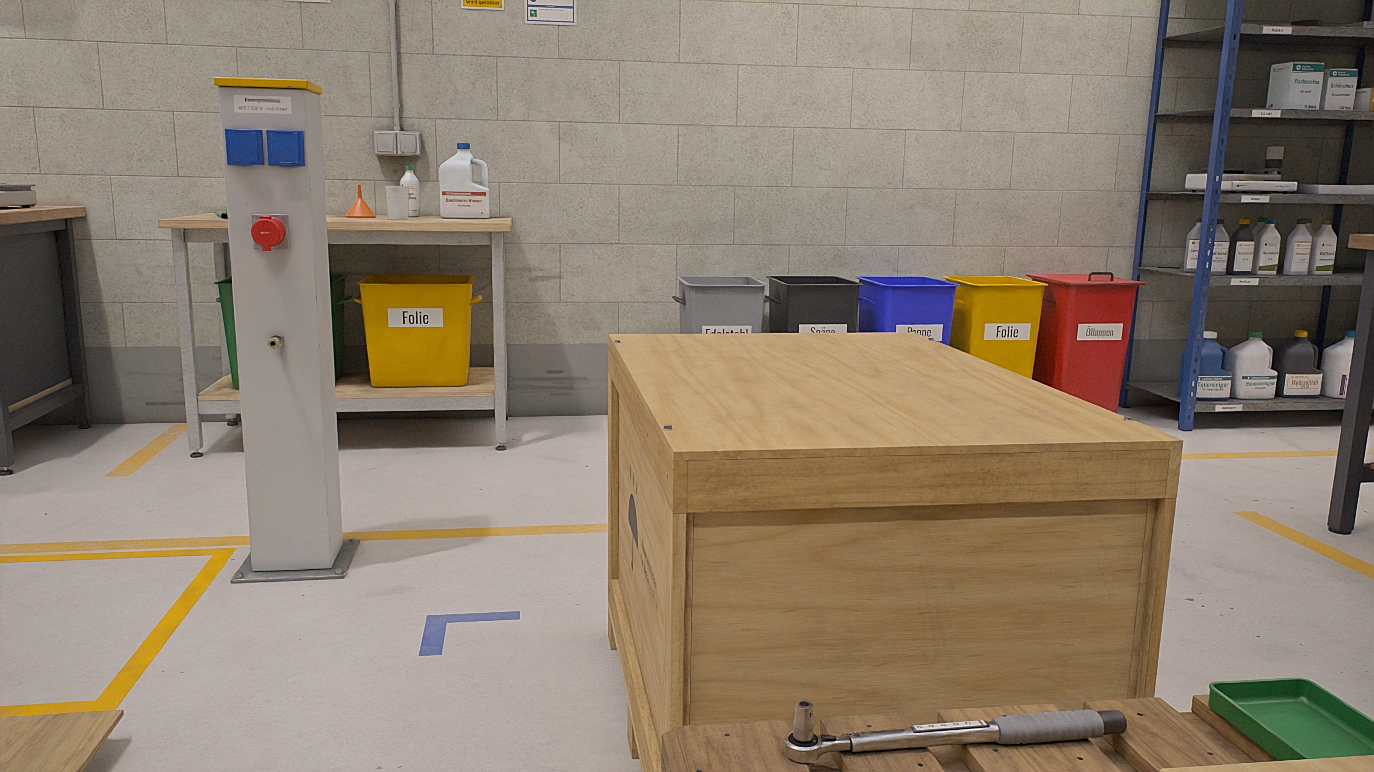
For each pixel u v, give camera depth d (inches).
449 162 161.11
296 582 106.83
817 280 181.47
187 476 142.79
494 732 78.86
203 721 79.90
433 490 138.21
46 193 162.86
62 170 162.54
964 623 57.60
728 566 54.88
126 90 161.62
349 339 173.91
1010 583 57.53
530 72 169.72
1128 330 176.28
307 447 106.57
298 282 103.24
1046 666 58.90
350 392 154.81
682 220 178.11
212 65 162.67
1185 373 177.24
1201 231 172.67
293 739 77.54
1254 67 187.71
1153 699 50.21
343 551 114.56
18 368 148.61
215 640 93.53
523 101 170.45
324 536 108.65
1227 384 179.61
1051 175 186.17
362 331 173.97
